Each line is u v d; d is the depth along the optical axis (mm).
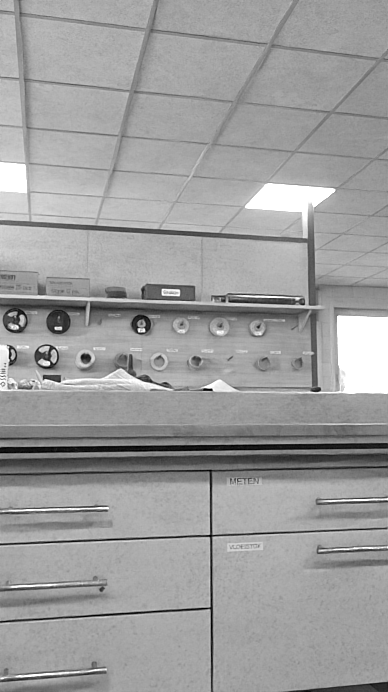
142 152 4574
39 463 1266
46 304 4757
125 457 1302
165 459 1319
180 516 1321
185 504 1326
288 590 1353
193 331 5010
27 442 1207
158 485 1318
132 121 4102
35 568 1251
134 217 6026
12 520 1252
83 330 4831
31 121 4097
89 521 1282
